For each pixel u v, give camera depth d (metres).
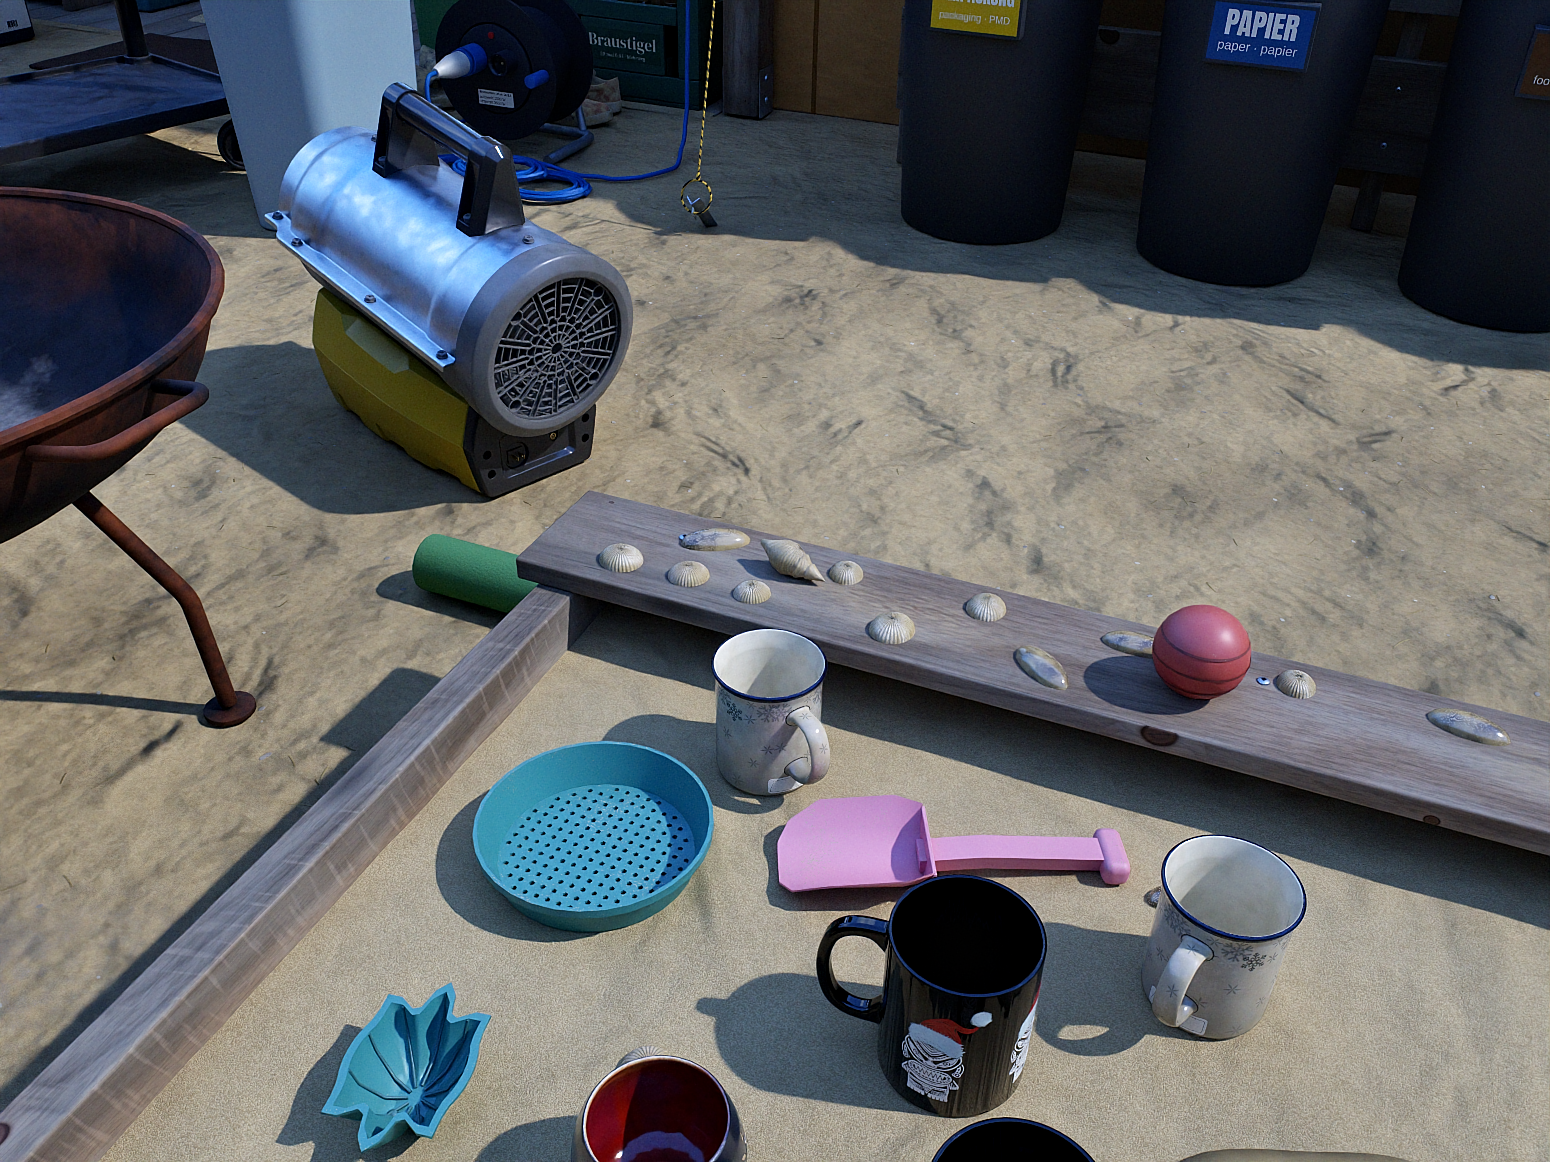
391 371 1.715
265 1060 0.831
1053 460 1.830
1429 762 0.974
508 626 1.123
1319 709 1.021
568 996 0.877
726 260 2.424
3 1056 1.029
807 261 2.424
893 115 3.135
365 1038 0.803
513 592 1.462
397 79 2.472
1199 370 2.077
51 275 1.361
